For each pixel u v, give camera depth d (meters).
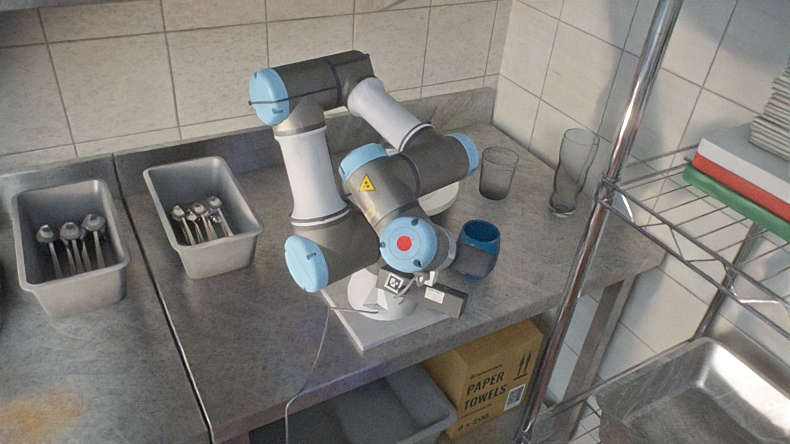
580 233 1.300
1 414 0.839
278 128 0.830
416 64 1.489
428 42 1.471
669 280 1.322
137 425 0.842
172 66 1.192
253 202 1.293
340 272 0.888
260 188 1.338
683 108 1.191
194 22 1.167
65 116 1.142
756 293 1.152
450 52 1.522
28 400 0.860
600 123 1.383
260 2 1.210
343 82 0.849
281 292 1.079
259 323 1.015
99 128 1.186
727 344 1.234
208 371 0.926
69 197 1.146
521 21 1.524
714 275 1.222
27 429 0.823
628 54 1.272
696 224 1.229
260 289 1.081
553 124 1.515
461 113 1.630
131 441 0.822
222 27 1.199
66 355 0.929
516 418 1.708
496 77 1.649
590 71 1.371
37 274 1.015
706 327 1.233
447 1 1.434
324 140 0.857
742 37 1.059
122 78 1.156
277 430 1.611
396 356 0.982
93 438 0.821
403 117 0.811
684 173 0.757
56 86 1.106
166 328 0.989
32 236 1.095
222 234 1.194
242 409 0.877
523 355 1.569
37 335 0.955
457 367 1.506
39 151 1.153
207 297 1.054
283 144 0.843
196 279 1.086
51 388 0.879
